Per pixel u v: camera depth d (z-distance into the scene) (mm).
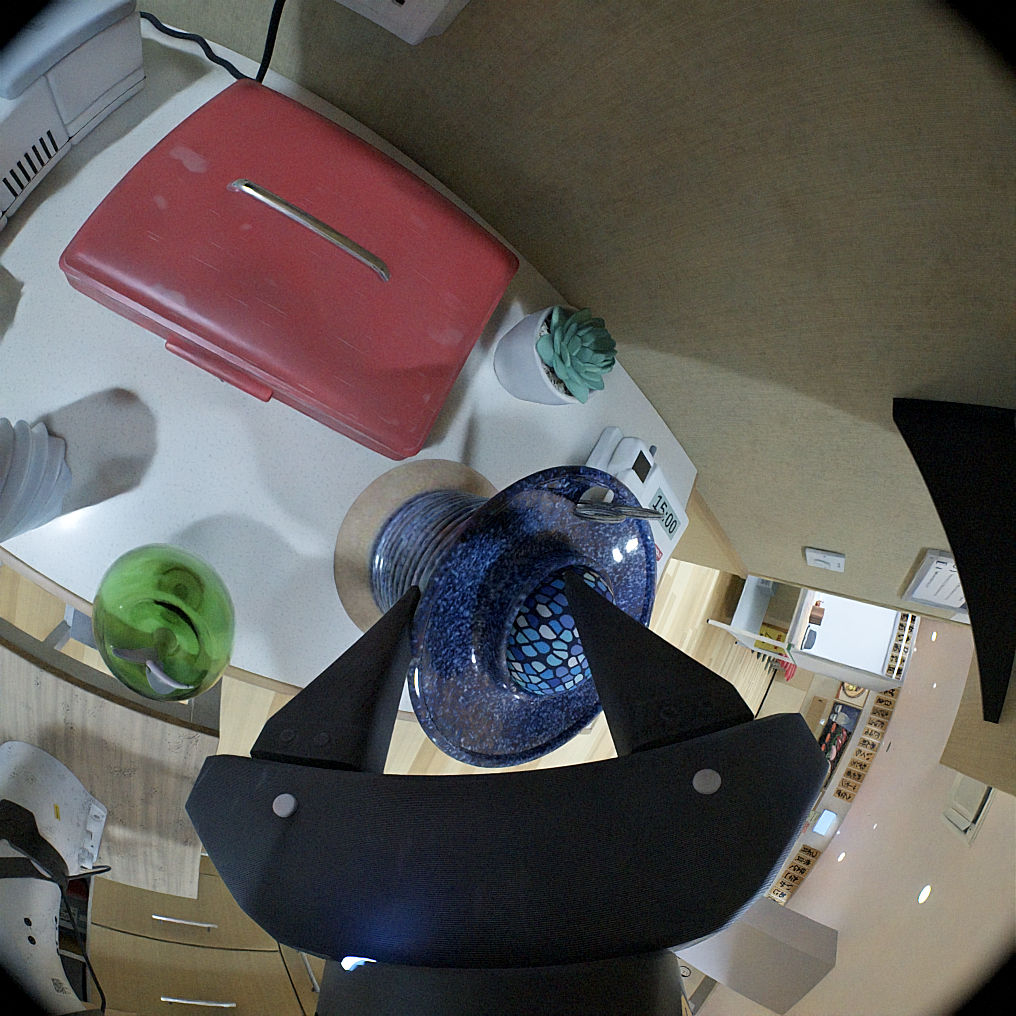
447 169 244
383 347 184
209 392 195
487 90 158
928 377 171
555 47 113
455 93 165
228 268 129
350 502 265
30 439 94
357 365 178
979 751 80
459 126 196
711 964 1369
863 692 4384
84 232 74
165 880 214
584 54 112
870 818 2287
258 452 222
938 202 67
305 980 341
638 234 243
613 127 160
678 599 2463
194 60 88
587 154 190
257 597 231
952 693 1708
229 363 149
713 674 88
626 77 120
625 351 397
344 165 146
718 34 67
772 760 52
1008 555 106
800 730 57
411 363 195
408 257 182
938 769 1307
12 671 138
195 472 197
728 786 50
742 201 167
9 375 94
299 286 152
